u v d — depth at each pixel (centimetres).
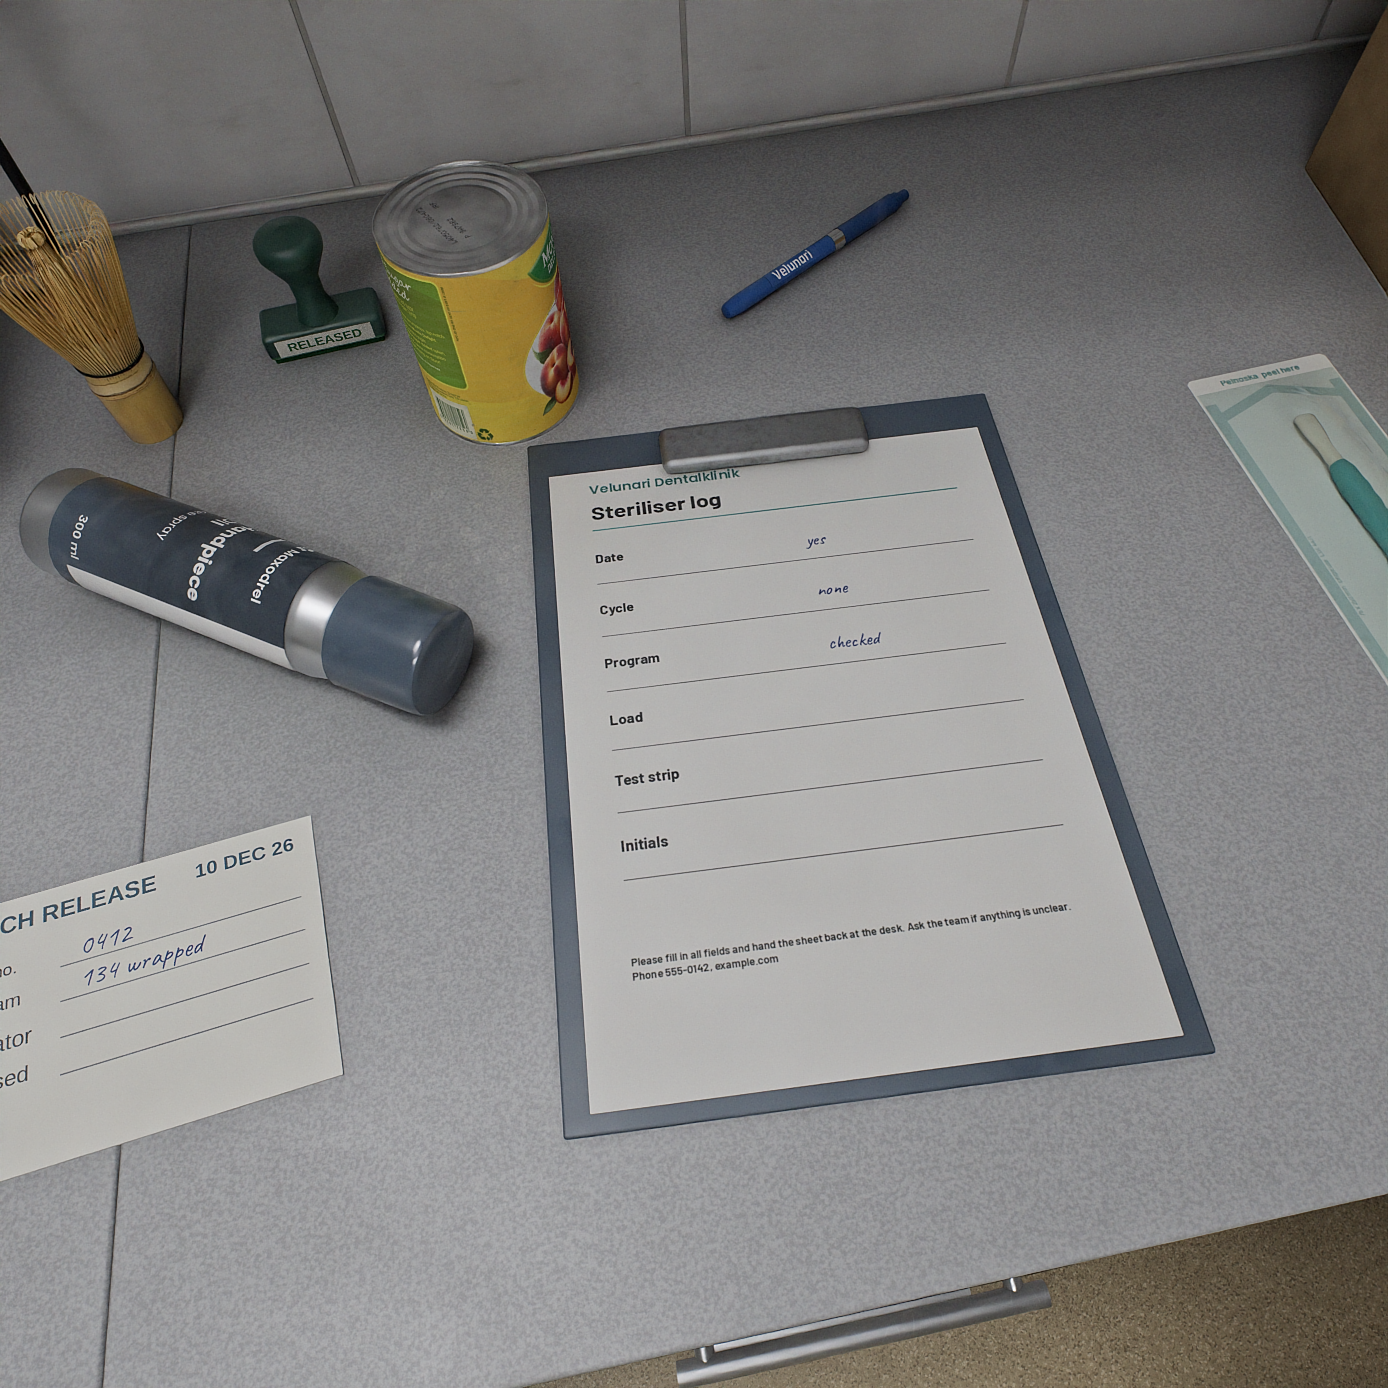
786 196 60.4
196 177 59.4
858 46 60.1
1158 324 54.2
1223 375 52.2
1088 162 60.9
